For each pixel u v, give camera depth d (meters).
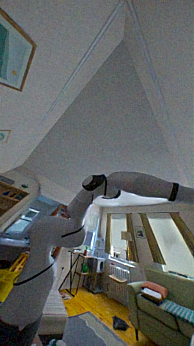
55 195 2.884
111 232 3.194
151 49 0.578
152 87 0.811
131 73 0.884
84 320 1.240
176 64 0.501
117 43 0.753
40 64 0.545
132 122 1.224
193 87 0.499
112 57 0.828
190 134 0.763
